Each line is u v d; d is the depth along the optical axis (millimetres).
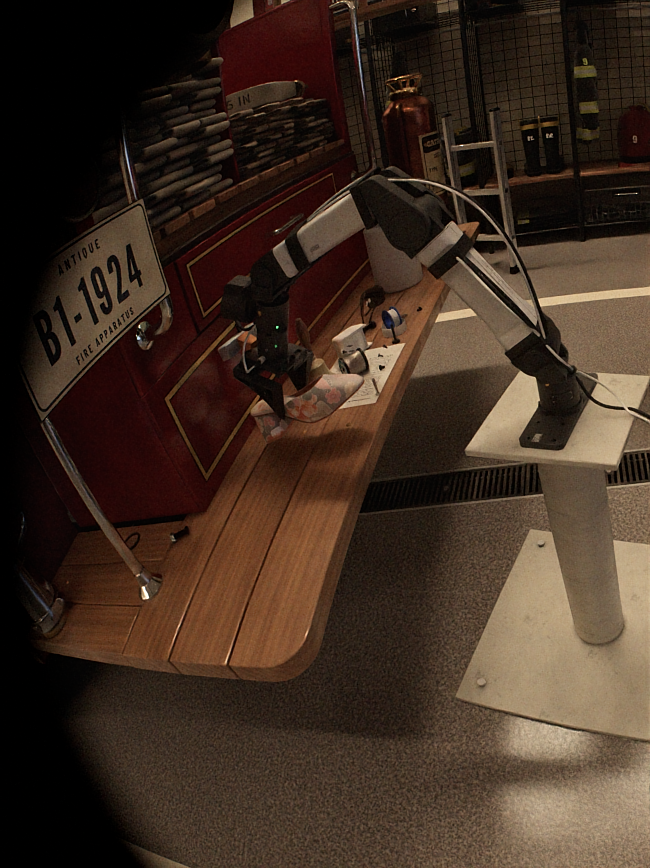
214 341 802
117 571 655
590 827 927
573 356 2249
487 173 3510
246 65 1086
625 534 1510
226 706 1077
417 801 955
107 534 541
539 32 2851
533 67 3042
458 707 1131
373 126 3110
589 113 2900
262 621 600
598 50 3014
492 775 1010
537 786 994
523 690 1153
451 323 2597
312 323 1212
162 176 669
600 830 922
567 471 911
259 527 733
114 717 975
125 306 456
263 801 901
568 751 1055
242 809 873
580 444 830
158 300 525
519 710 1116
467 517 1584
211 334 791
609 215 3407
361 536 1539
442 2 2595
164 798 837
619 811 952
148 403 617
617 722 1091
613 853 885
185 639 567
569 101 2805
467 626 1299
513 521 1564
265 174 936
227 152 819
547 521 1559
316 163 1211
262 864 781
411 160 1524
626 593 1347
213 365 802
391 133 1456
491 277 736
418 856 861
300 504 769
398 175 649
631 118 3103
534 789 989
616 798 974
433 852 871
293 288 1107
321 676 1175
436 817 931
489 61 2962
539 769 1023
